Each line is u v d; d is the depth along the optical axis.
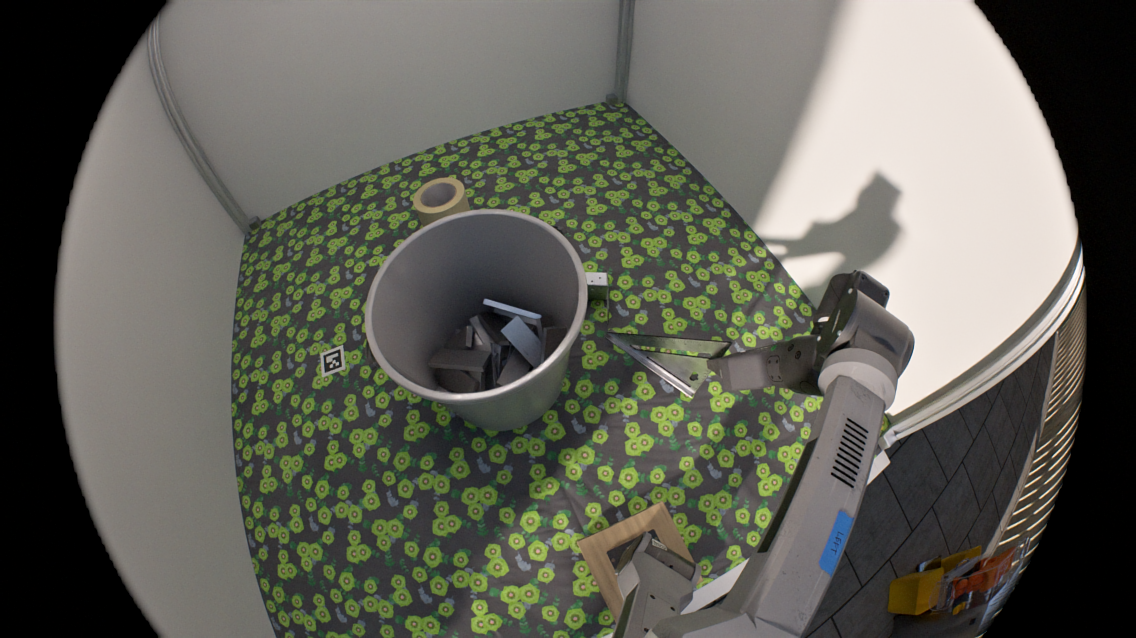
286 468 0.576
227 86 0.561
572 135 1.020
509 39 0.836
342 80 0.731
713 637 0.129
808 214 0.663
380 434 0.617
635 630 0.243
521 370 0.609
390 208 0.889
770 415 0.627
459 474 0.587
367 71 0.745
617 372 0.673
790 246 0.744
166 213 0.508
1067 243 0.140
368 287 0.771
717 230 0.838
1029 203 0.216
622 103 1.115
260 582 0.460
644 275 0.775
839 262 0.631
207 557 0.366
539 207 0.874
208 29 0.402
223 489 0.500
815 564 0.144
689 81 0.810
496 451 0.607
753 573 0.155
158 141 0.452
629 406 0.643
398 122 0.901
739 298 0.747
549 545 0.533
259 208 0.871
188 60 0.423
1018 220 0.250
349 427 0.621
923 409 0.492
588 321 0.724
